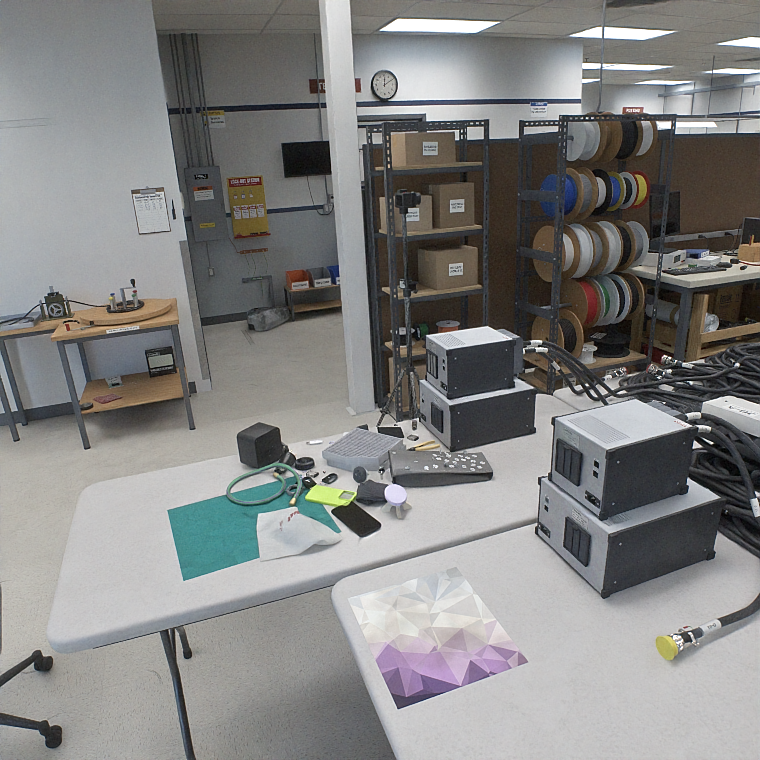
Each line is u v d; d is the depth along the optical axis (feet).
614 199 12.198
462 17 18.829
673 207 13.885
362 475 5.986
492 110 23.145
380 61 21.093
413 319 13.438
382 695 3.598
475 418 6.501
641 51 26.625
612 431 4.265
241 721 6.141
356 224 12.071
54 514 10.186
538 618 4.132
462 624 4.121
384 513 5.497
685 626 3.832
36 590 8.277
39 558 8.995
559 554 4.745
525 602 4.292
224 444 12.491
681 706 3.373
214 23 17.643
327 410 13.912
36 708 6.357
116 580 4.758
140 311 12.605
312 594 7.981
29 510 10.344
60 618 4.357
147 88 12.815
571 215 12.048
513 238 13.636
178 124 19.546
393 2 16.577
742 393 7.498
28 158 12.464
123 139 12.987
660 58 28.852
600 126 11.476
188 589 4.621
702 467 5.275
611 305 12.857
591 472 4.223
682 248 15.489
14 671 6.448
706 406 5.326
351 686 6.512
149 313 12.404
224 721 6.148
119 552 5.117
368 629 4.126
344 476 6.184
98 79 12.432
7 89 11.911
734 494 4.807
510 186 13.176
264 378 16.235
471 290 12.226
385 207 11.543
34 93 12.105
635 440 4.113
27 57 11.847
